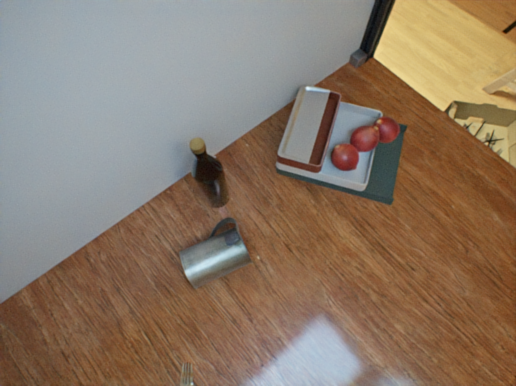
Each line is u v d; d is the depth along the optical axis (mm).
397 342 753
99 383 734
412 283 803
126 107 606
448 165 924
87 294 810
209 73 684
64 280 824
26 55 430
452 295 790
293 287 805
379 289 799
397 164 924
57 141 562
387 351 746
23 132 508
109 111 587
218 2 567
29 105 482
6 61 420
